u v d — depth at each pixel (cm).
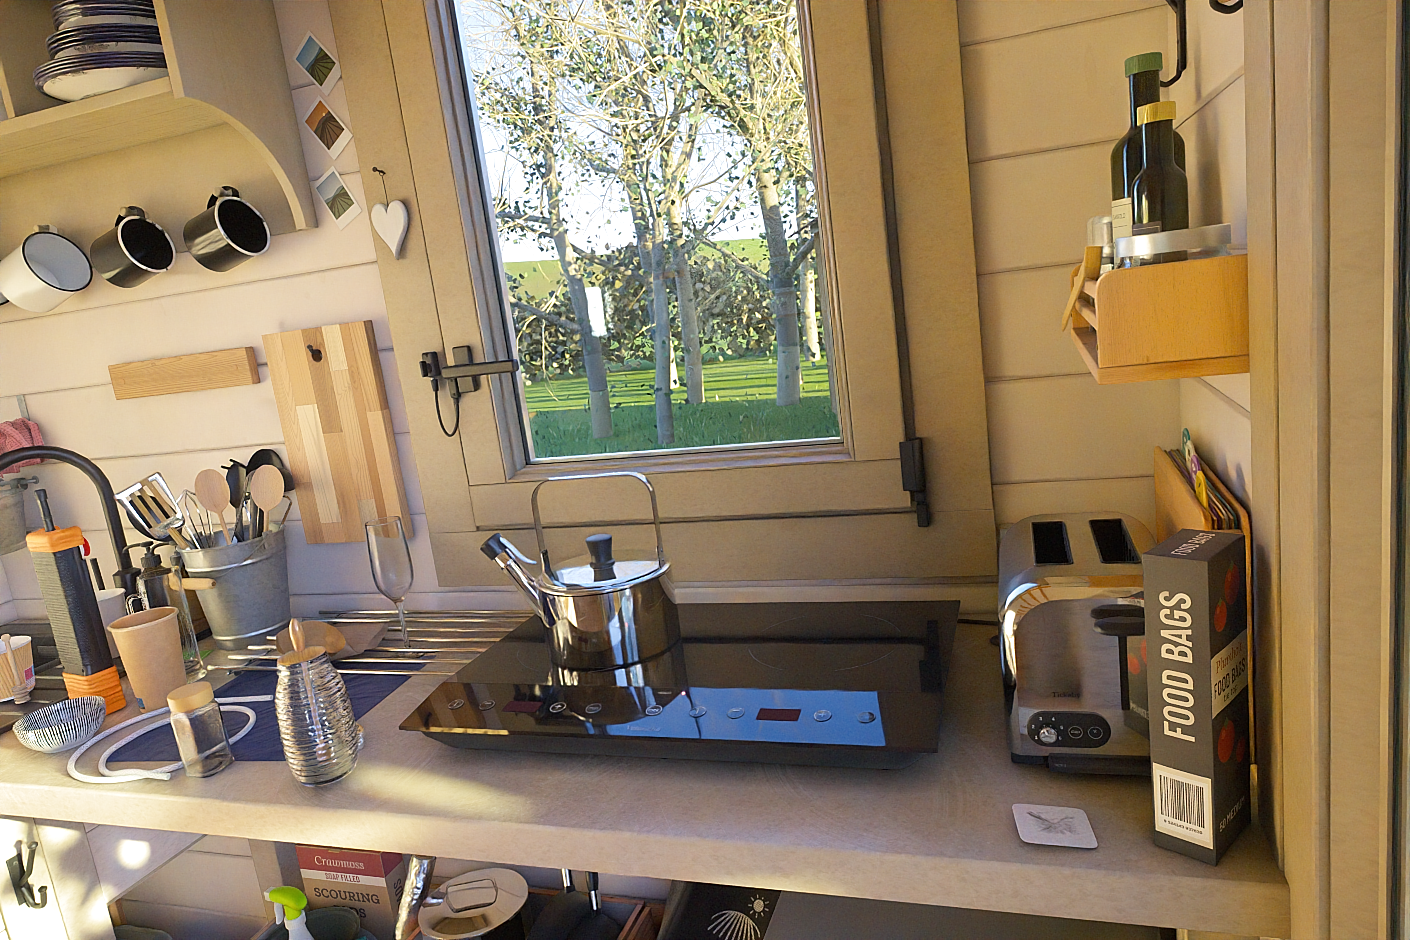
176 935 203.4
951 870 77.0
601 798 93.8
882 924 110.2
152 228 158.5
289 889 158.7
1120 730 84.5
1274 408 64.0
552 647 113.3
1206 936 83.5
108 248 152.5
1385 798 57.8
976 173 118.2
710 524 138.7
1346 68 51.2
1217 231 72.1
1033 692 86.2
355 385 152.6
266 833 102.4
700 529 139.4
